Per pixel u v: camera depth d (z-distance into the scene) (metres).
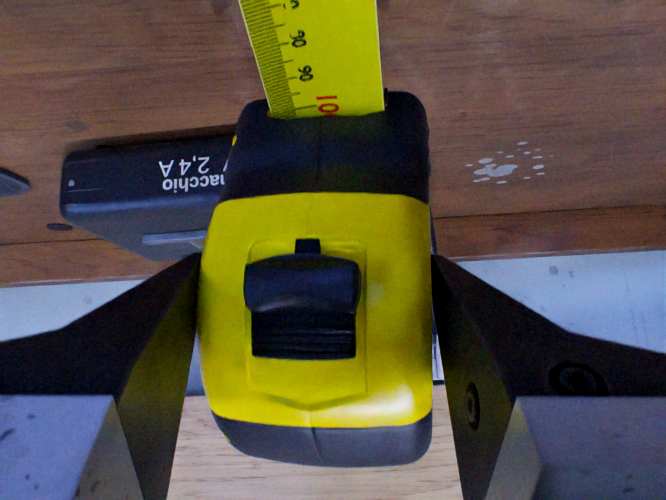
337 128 0.138
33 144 0.324
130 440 0.083
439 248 0.499
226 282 0.120
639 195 0.469
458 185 0.425
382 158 0.134
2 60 0.243
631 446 0.071
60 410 0.074
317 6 0.127
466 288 0.116
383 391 0.116
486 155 0.370
